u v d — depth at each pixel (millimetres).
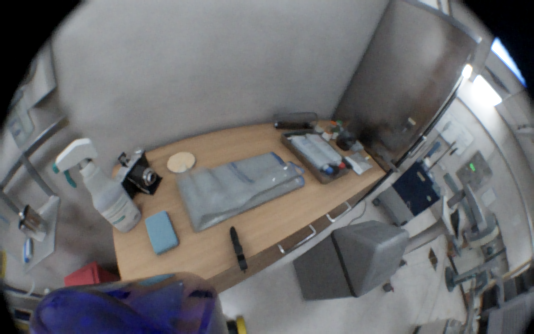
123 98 256
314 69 536
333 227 1603
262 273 1207
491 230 398
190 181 433
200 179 445
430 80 325
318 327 1052
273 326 1003
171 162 442
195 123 504
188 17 170
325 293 879
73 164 116
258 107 602
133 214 301
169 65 273
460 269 1662
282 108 673
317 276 961
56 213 191
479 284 580
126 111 294
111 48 110
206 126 544
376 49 442
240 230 396
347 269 701
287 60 450
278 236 412
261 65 431
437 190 1198
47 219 161
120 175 287
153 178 374
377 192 2165
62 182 230
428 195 1249
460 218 579
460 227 585
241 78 445
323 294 899
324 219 651
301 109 738
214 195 429
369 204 1957
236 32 280
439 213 2375
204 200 414
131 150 406
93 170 161
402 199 1565
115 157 374
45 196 171
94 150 146
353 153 756
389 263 620
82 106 162
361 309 1191
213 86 419
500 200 845
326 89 680
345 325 1089
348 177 624
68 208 300
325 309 1146
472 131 1116
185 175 440
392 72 463
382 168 783
